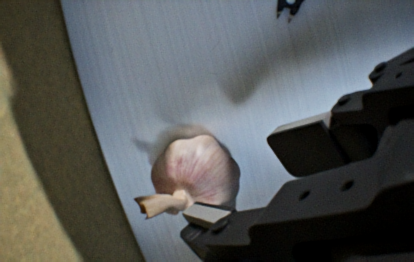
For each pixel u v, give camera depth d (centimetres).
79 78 22.2
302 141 11.5
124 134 22.6
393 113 7.2
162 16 19.8
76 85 22.2
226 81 20.2
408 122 5.9
